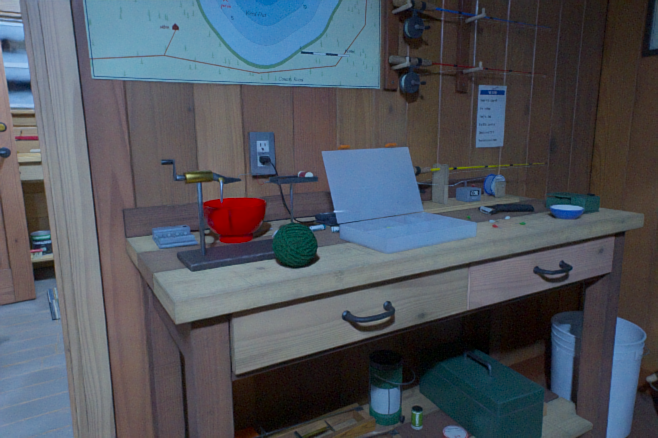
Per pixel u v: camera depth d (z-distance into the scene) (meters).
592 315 1.469
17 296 3.129
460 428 1.455
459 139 1.703
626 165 1.991
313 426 1.455
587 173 2.107
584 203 1.398
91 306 1.163
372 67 1.472
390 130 1.547
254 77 1.292
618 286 1.447
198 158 1.255
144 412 1.287
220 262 0.919
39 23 1.028
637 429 1.792
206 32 1.212
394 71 1.495
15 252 3.088
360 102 1.474
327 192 1.439
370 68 1.469
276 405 1.491
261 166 1.317
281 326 0.880
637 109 1.932
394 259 0.965
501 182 1.616
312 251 0.899
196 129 1.241
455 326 1.841
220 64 1.242
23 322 2.824
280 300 0.847
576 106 1.997
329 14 1.373
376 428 1.487
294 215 1.395
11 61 3.695
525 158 1.892
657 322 1.953
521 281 1.207
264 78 1.306
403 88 1.495
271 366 0.904
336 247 1.063
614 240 1.399
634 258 2.000
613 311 1.455
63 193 1.096
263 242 1.050
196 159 1.251
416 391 1.686
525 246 1.161
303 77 1.363
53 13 1.037
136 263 1.064
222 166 1.289
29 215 3.808
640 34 1.899
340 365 1.592
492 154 1.797
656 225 1.918
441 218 1.371
